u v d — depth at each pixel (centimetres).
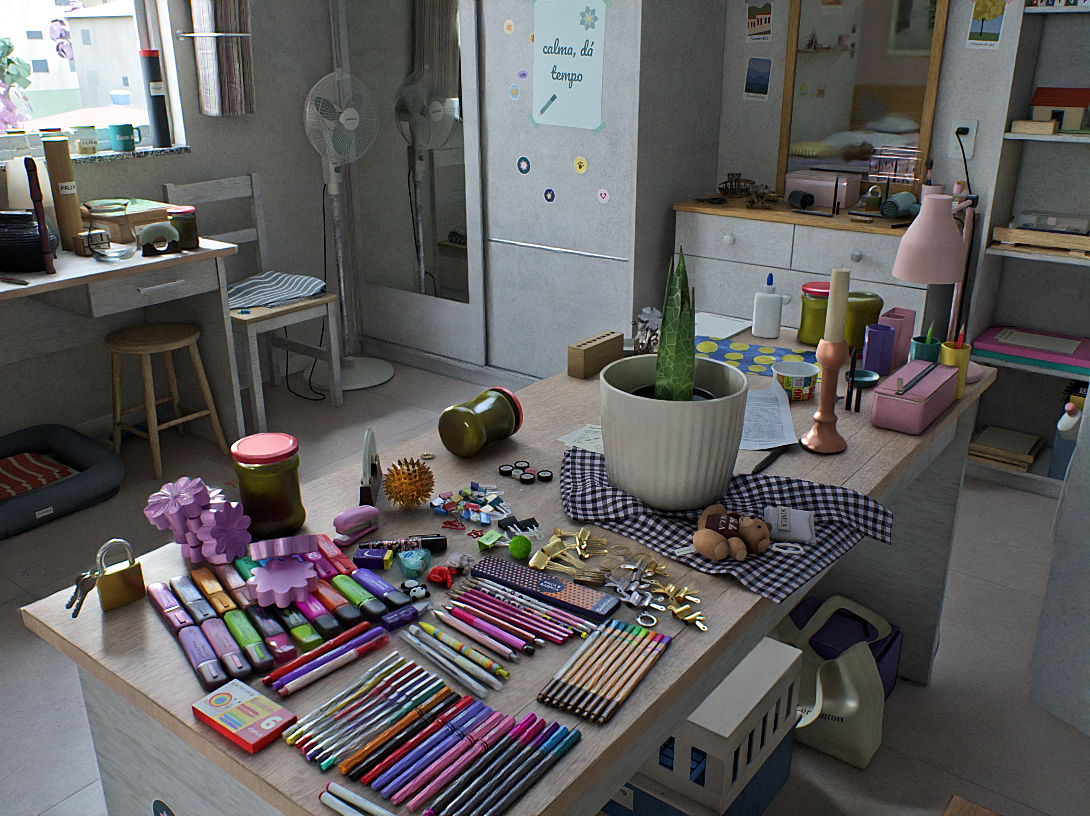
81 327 333.2
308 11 386.4
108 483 301.7
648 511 131.2
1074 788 186.9
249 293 361.0
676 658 103.1
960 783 188.3
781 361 180.6
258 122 379.2
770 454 150.5
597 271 351.0
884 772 191.2
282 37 379.5
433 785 84.7
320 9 390.7
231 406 332.4
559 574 119.3
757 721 167.1
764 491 137.5
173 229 300.5
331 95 371.1
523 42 342.3
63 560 270.5
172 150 346.8
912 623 212.8
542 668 101.6
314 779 86.7
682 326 130.6
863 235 296.7
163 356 336.1
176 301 335.0
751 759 169.3
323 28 393.8
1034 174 300.8
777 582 116.7
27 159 264.2
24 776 191.6
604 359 190.5
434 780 85.4
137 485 315.4
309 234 410.8
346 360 410.0
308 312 359.6
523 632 106.4
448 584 116.1
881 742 199.3
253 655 101.9
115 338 315.9
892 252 292.7
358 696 97.5
